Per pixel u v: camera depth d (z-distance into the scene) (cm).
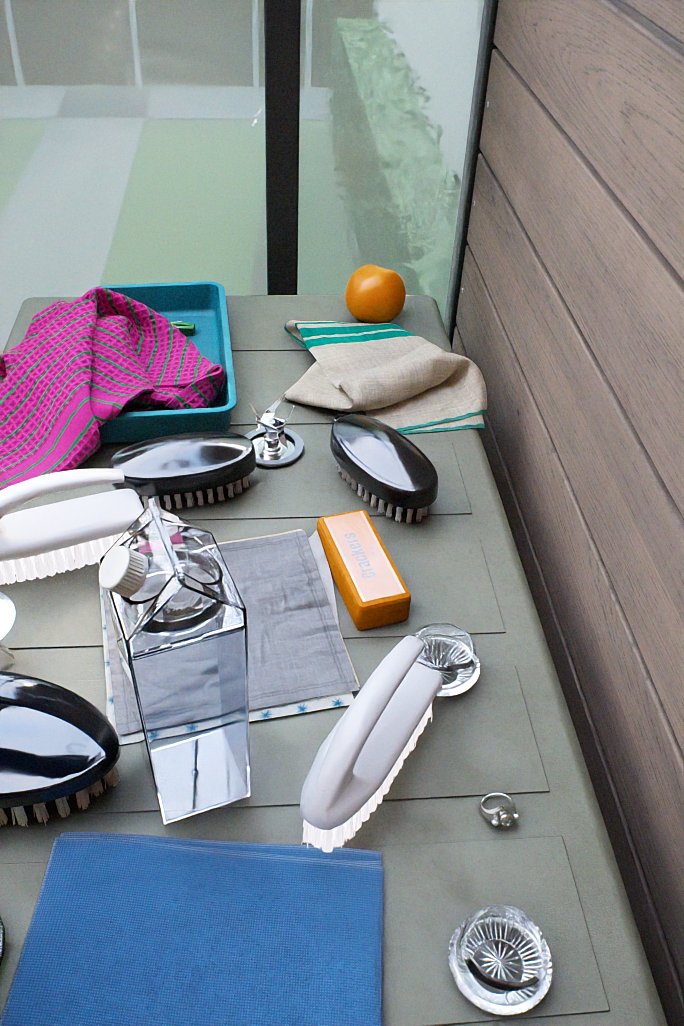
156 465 77.9
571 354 81.5
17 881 54.5
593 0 73.2
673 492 61.7
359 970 50.8
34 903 53.5
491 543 79.4
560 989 50.9
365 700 55.5
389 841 57.7
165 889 54.0
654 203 63.3
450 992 50.6
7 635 69.1
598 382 75.1
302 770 61.3
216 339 102.4
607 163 71.7
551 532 88.5
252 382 96.7
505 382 103.9
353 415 85.5
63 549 74.2
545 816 59.5
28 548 71.0
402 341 101.1
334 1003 49.4
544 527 90.7
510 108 98.6
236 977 50.4
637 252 66.5
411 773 61.4
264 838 57.6
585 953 52.5
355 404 89.6
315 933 52.5
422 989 50.7
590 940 53.1
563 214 82.5
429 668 63.7
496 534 80.3
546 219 87.5
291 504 82.0
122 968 50.5
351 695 65.9
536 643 70.9
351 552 73.4
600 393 74.7
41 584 73.3
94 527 72.8
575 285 79.9
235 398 87.6
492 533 80.4
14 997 49.1
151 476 77.5
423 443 89.7
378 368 92.9
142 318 96.5
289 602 72.2
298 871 55.2
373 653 69.5
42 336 90.3
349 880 54.9
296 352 102.0
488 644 70.6
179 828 57.8
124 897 53.6
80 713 54.5
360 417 85.0
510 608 73.6
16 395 87.6
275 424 85.7
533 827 58.8
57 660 67.7
